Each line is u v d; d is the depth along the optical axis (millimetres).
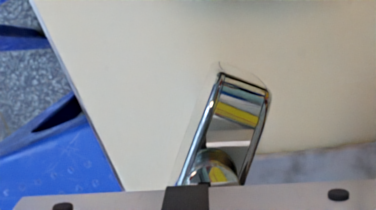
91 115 510
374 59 440
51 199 202
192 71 478
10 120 1381
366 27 437
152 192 202
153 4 476
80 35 498
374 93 444
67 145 823
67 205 191
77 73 506
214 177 225
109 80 499
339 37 443
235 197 194
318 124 460
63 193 842
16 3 1317
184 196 191
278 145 472
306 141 465
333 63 448
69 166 831
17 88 1359
